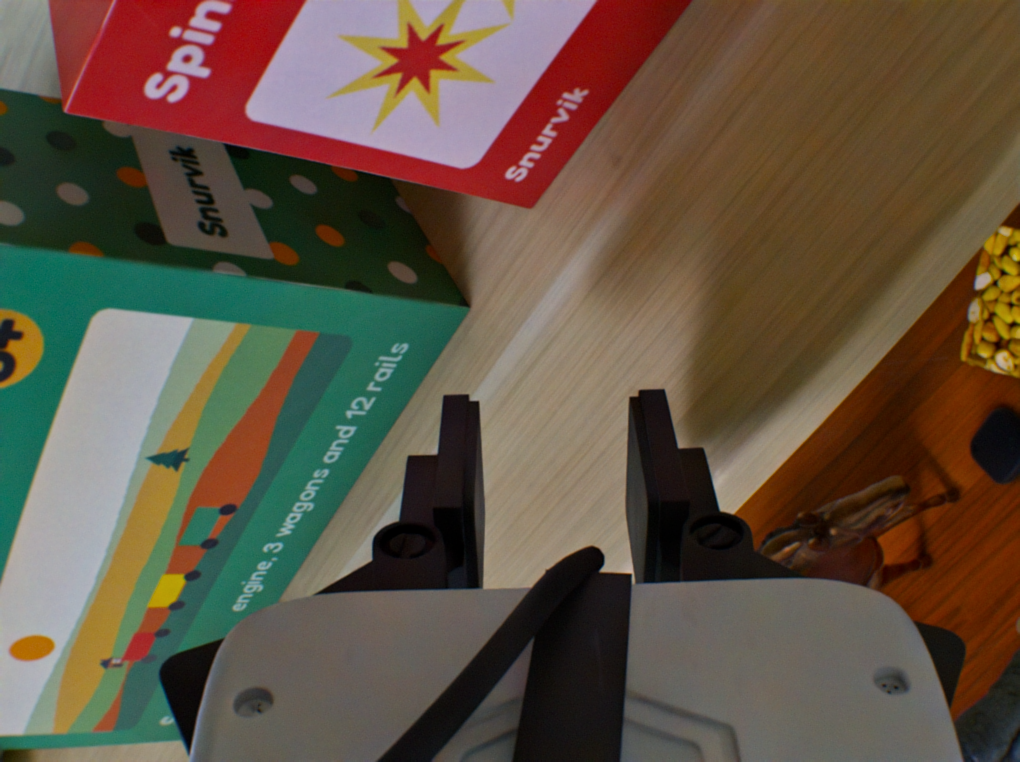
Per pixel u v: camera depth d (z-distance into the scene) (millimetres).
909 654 136
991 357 596
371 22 221
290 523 340
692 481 205
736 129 241
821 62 225
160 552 320
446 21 229
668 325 253
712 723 128
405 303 291
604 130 273
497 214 301
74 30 206
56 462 272
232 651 142
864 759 121
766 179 234
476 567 195
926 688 131
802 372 224
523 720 124
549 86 257
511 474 288
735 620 143
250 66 216
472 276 307
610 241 268
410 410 323
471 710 117
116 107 209
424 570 177
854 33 218
